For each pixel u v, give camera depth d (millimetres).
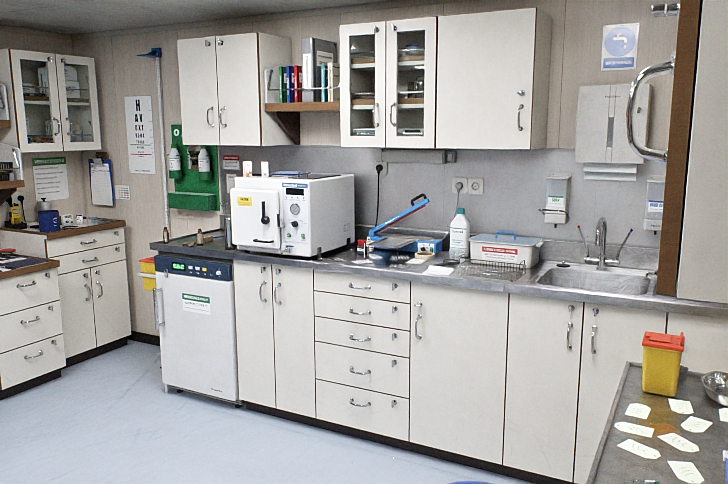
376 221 3501
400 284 2872
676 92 626
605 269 2880
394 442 3096
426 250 3251
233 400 3450
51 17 3757
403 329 2902
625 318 2434
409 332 2891
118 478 2835
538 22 2713
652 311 2384
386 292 2913
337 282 3032
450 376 2828
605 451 1485
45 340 3805
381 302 2935
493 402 2750
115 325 4404
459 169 3268
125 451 3070
